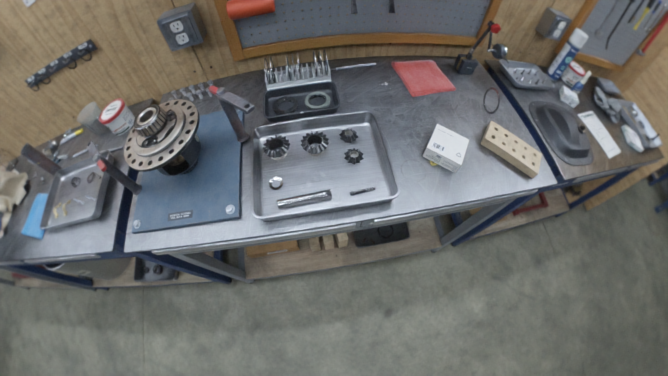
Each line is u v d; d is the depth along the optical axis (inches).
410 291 49.85
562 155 22.46
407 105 25.25
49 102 21.22
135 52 21.28
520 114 27.52
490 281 49.71
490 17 22.82
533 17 23.03
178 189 20.71
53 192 20.80
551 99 27.08
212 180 21.02
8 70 14.04
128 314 46.71
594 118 25.96
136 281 42.76
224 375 42.25
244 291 50.36
